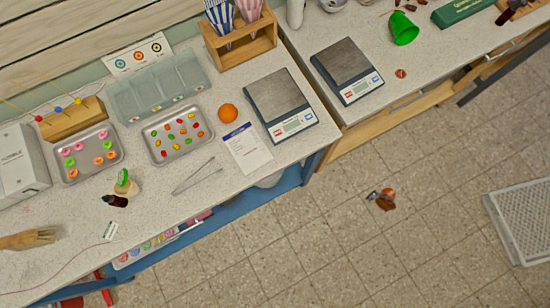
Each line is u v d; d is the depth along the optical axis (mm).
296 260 1652
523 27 1062
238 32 872
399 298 1584
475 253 1642
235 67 993
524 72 1971
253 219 1725
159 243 902
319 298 1594
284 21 1093
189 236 1510
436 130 1863
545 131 1845
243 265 1650
